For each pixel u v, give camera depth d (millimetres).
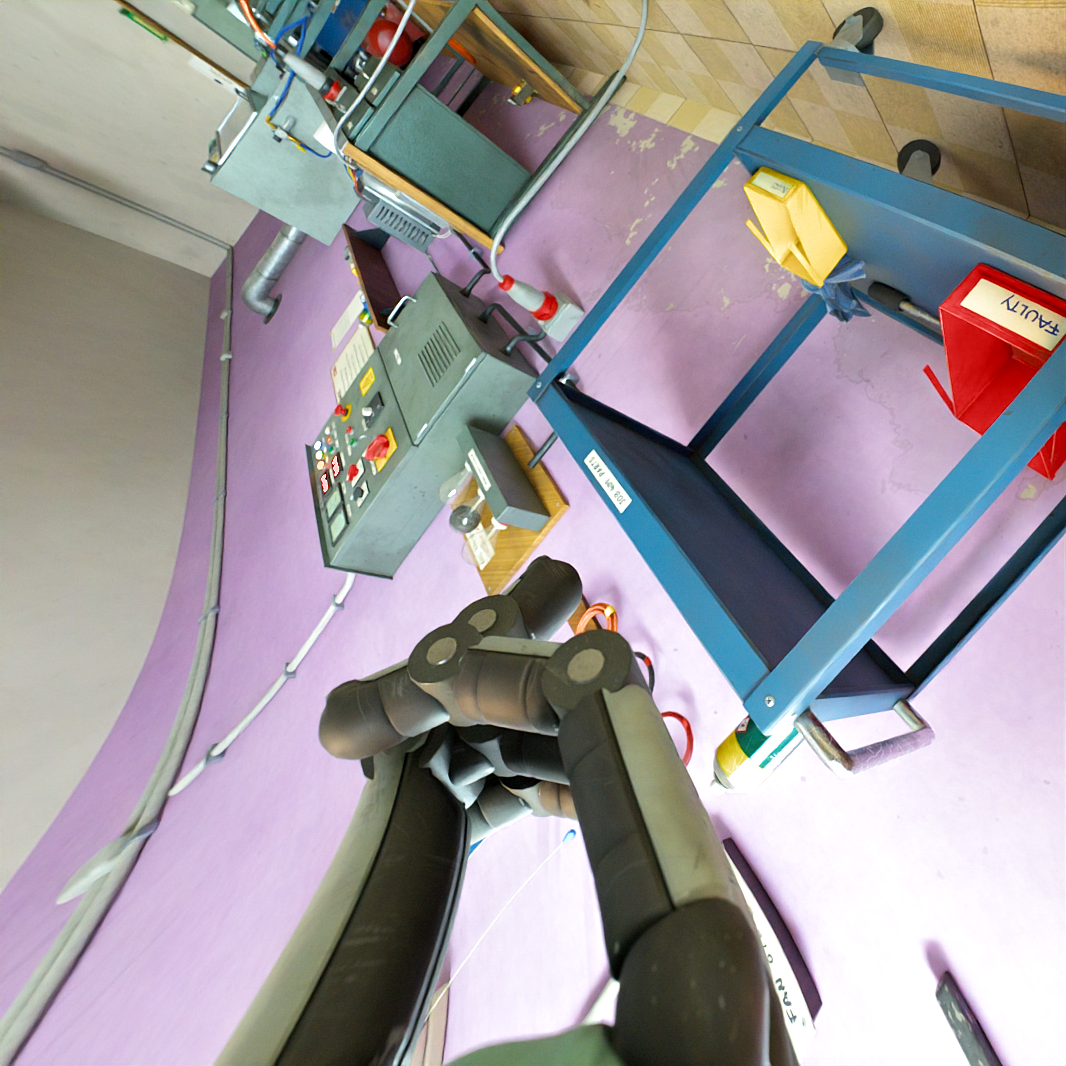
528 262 1996
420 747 120
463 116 2992
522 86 2217
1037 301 566
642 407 1430
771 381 1238
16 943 2004
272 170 3168
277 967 98
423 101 1742
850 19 822
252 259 4981
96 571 2859
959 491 483
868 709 694
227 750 1968
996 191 1051
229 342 4255
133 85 5068
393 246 2832
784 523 1101
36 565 2818
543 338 1715
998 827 752
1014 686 807
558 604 161
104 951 1786
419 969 96
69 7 4891
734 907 74
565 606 163
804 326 1150
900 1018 754
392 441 1638
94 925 1844
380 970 94
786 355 1148
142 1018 1590
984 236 557
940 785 810
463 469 1713
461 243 2365
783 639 661
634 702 101
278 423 2932
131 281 4980
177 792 1964
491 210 2063
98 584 2818
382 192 1885
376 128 1676
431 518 1743
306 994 93
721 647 556
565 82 1927
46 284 4471
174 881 1780
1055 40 656
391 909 98
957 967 735
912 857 792
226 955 1532
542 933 1068
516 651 114
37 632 2627
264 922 1511
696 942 68
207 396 4070
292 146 3159
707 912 71
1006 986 712
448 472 1689
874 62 731
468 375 1558
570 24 1886
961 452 968
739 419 1249
